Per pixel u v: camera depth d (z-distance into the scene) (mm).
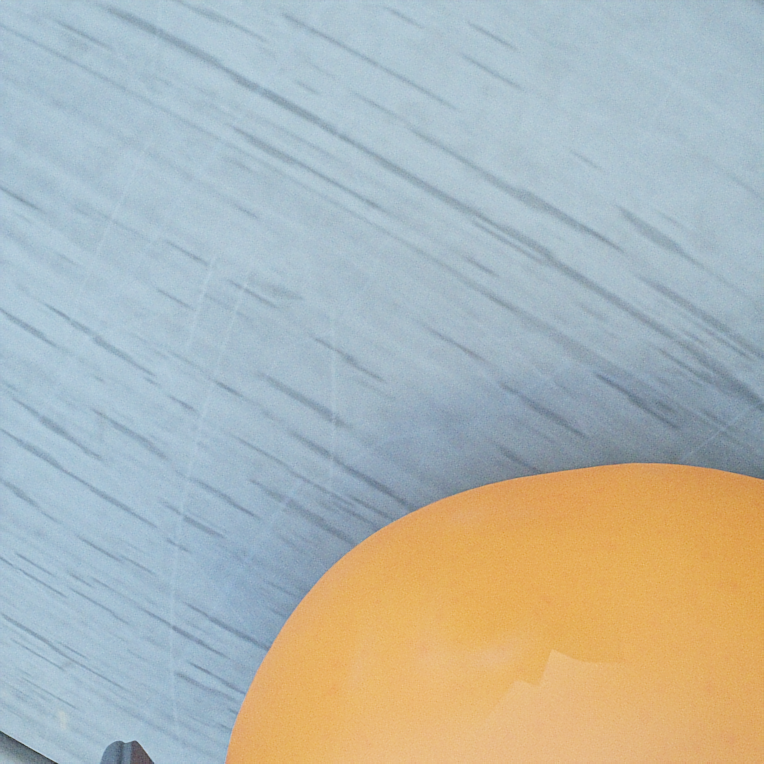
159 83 84
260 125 84
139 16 81
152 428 98
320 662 67
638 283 86
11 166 88
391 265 88
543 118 81
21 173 89
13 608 111
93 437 99
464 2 78
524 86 80
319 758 62
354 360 92
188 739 116
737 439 90
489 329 89
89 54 83
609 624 60
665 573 62
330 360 92
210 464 99
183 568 105
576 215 84
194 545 103
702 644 59
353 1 79
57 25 82
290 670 70
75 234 91
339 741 62
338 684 65
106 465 101
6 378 98
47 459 101
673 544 64
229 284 91
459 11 78
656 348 88
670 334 87
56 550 106
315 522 100
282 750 65
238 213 88
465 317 89
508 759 56
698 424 90
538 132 82
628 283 86
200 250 90
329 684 65
